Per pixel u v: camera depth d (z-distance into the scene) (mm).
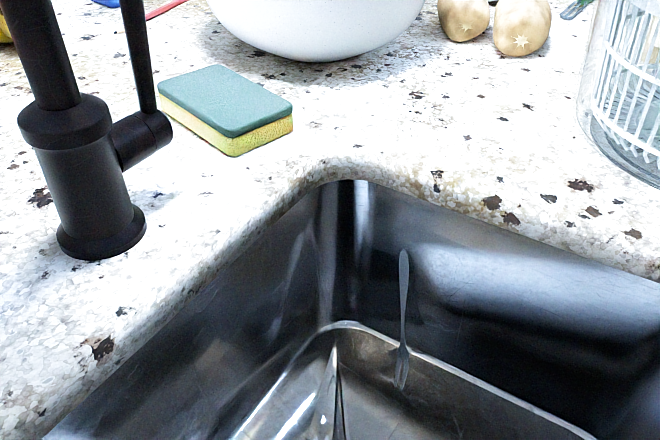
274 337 494
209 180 410
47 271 332
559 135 475
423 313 523
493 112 506
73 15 674
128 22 319
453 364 538
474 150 453
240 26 522
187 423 409
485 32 665
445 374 537
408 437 485
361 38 516
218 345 412
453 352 529
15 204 382
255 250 415
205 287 372
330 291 551
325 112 498
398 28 537
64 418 296
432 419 499
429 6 736
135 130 342
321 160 444
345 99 519
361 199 485
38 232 360
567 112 508
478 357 515
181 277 337
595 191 411
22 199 387
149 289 323
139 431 359
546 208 393
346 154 451
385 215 483
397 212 474
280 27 499
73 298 316
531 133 477
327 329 575
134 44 326
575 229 389
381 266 520
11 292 318
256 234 401
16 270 332
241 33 533
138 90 345
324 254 518
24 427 268
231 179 412
